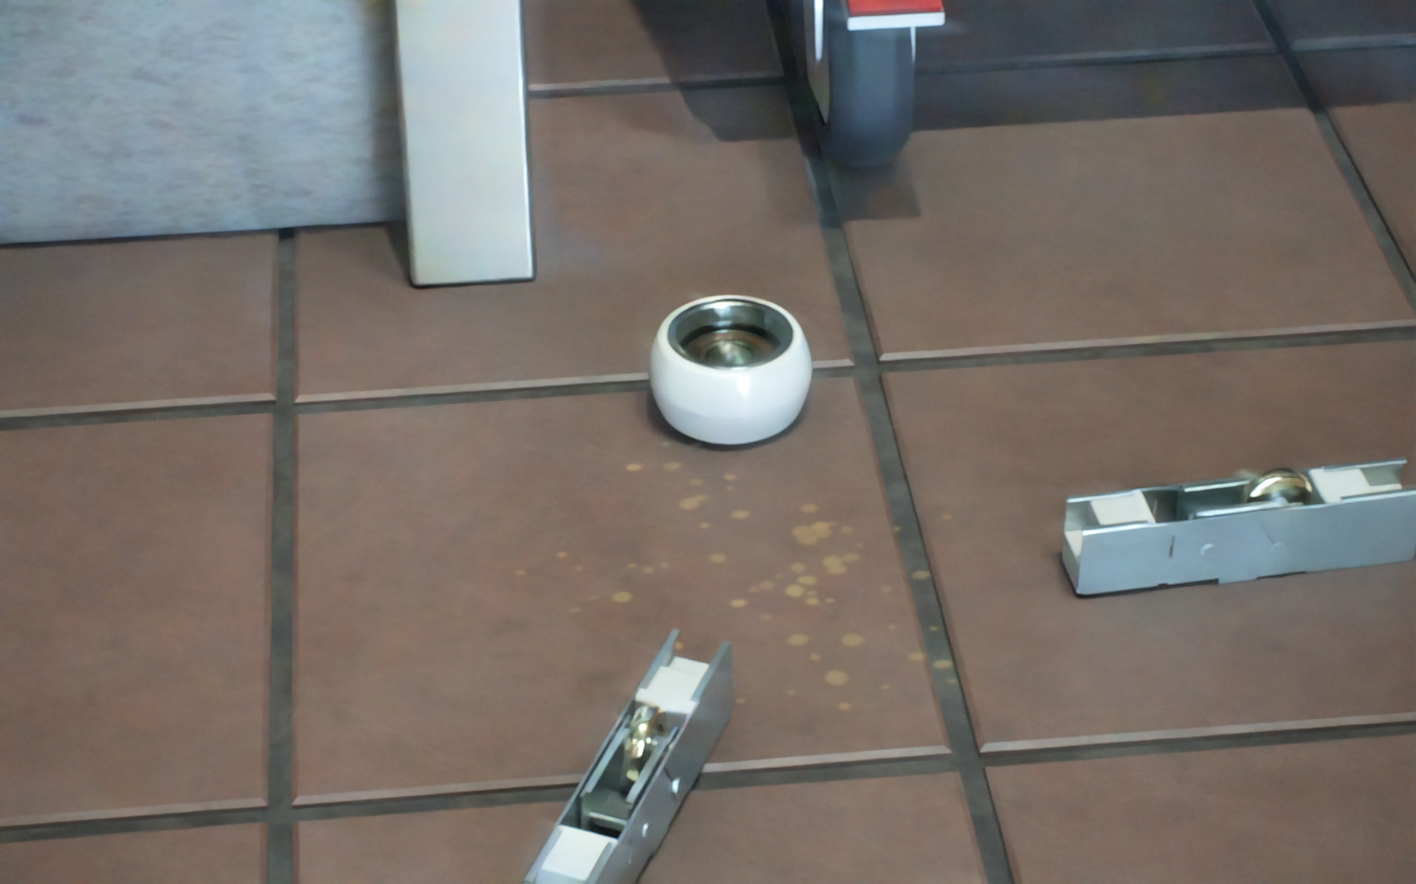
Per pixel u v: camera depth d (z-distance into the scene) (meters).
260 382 1.038
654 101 1.188
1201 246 1.104
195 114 1.082
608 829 0.862
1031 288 1.083
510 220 1.069
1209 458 1.002
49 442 1.010
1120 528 0.928
